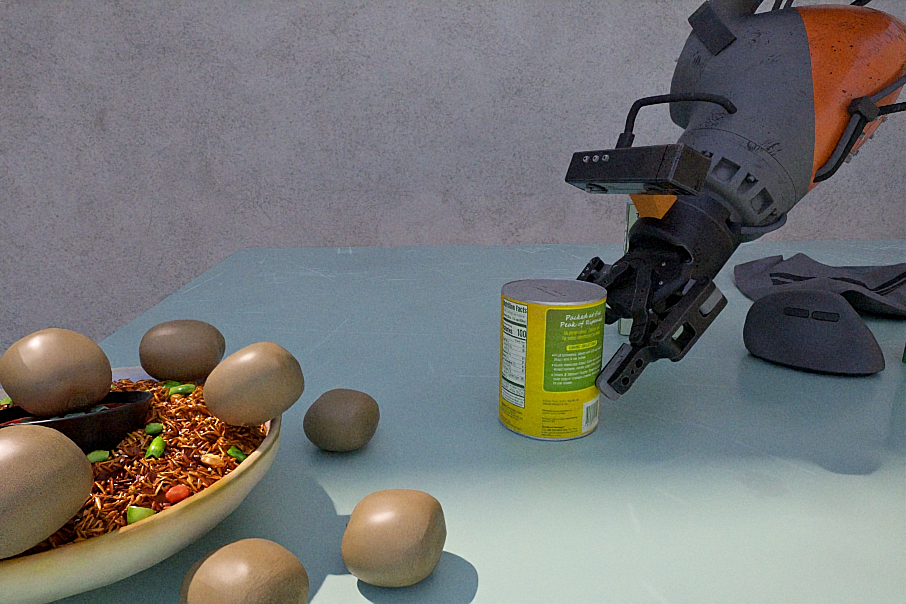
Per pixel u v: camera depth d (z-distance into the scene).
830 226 1.640
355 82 1.457
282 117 1.466
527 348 0.420
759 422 0.459
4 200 1.468
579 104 1.509
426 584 0.292
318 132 1.481
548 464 0.400
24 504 0.216
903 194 1.631
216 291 0.855
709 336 0.660
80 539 0.244
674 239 0.449
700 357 0.596
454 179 1.534
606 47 1.478
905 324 0.703
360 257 1.101
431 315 0.739
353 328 0.688
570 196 1.567
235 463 0.302
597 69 1.490
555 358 0.415
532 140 1.523
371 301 0.802
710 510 0.351
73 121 1.434
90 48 1.397
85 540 0.233
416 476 0.386
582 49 1.476
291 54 1.431
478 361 0.586
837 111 0.443
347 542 0.284
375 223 1.548
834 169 0.456
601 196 1.573
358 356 0.599
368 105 1.473
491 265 1.032
